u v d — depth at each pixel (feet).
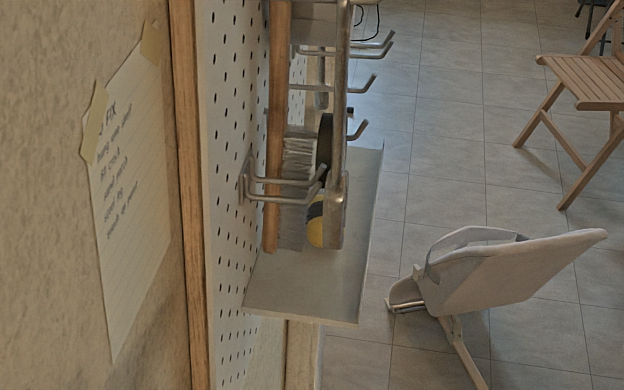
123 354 1.458
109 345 1.372
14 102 0.919
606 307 8.966
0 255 0.934
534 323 8.727
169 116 1.554
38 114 0.985
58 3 1.000
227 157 1.758
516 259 6.497
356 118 11.789
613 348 8.494
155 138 1.474
